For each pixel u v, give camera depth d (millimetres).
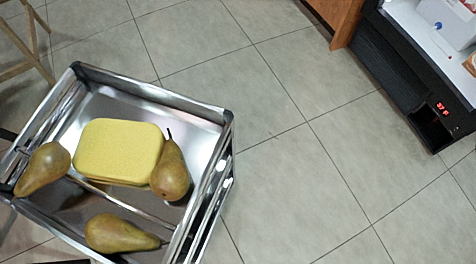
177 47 1140
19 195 409
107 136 508
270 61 1122
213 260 807
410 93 914
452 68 793
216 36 1172
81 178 511
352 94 1072
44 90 1038
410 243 839
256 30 1196
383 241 841
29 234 803
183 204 500
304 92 1064
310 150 964
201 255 768
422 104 955
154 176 447
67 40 1158
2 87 1042
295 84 1078
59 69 1085
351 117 1027
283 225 857
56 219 475
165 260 405
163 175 442
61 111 570
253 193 896
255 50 1144
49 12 1245
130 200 498
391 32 848
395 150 977
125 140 506
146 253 461
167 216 490
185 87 1055
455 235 850
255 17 1233
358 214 877
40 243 794
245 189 900
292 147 967
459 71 790
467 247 833
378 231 855
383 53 960
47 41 1156
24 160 506
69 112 571
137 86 548
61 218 476
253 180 914
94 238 398
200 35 1173
